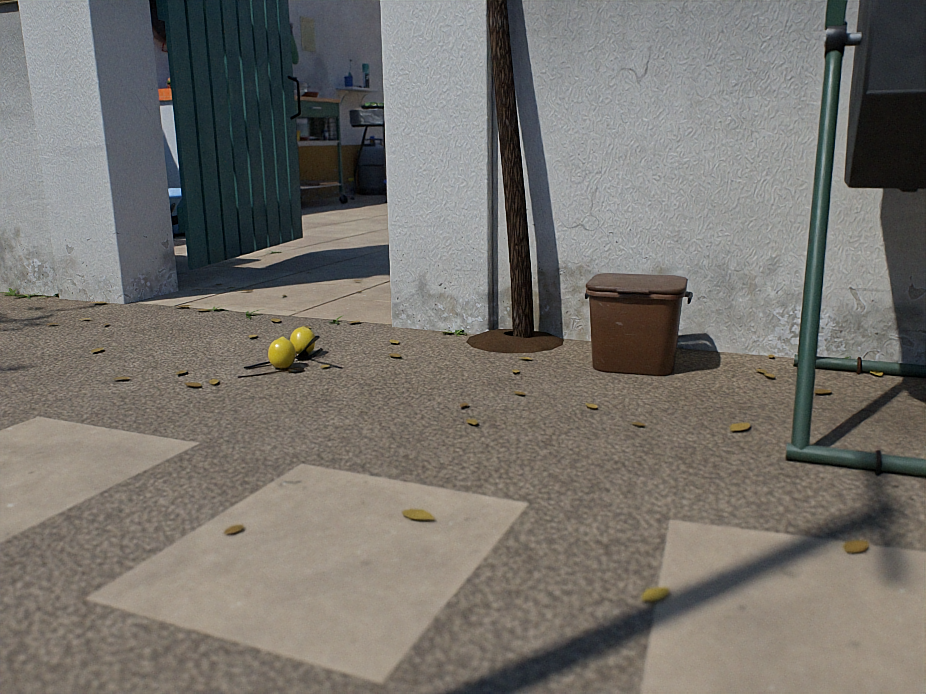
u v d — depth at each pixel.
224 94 3.113
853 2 1.734
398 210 2.231
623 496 1.208
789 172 1.858
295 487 1.251
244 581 0.986
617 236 2.045
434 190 2.176
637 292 1.753
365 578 0.989
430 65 2.099
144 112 2.712
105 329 2.337
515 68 2.046
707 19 1.851
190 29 2.868
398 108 2.161
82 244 2.712
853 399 1.637
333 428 1.509
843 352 1.903
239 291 2.906
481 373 1.851
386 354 2.025
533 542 1.074
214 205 3.075
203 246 3.011
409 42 2.107
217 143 3.078
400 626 0.891
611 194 2.026
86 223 2.683
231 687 0.796
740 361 1.922
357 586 0.971
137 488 1.258
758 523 1.119
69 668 0.828
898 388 1.704
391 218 2.245
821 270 1.358
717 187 1.926
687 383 1.756
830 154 1.385
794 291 1.913
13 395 1.732
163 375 1.867
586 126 2.011
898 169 1.325
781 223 1.890
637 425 1.504
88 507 1.194
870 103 1.230
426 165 2.168
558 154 2.054
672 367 1.822
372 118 6.801
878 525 1.109
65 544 1.085
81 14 2.493
